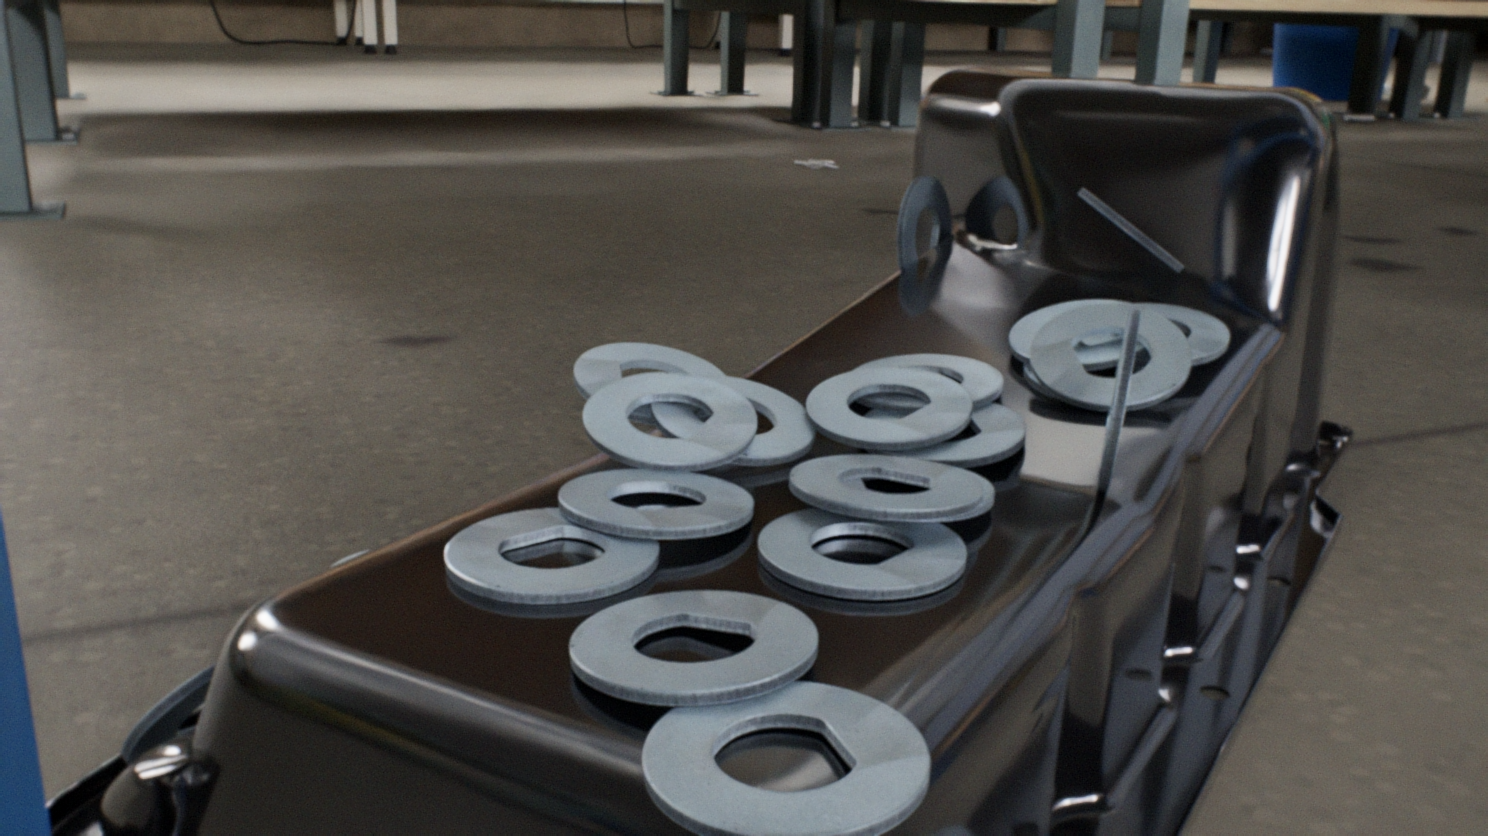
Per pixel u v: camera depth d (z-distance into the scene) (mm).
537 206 1308
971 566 326
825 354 476
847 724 246
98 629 438
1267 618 465
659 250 1103
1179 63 1634
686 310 898
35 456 593
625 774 237
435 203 1309
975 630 293
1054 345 441
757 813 219
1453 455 647
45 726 380
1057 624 308
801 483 347
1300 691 419
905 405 418
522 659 275
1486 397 746
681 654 279
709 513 338
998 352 468
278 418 653
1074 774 349
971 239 576
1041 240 544
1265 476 508
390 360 759
